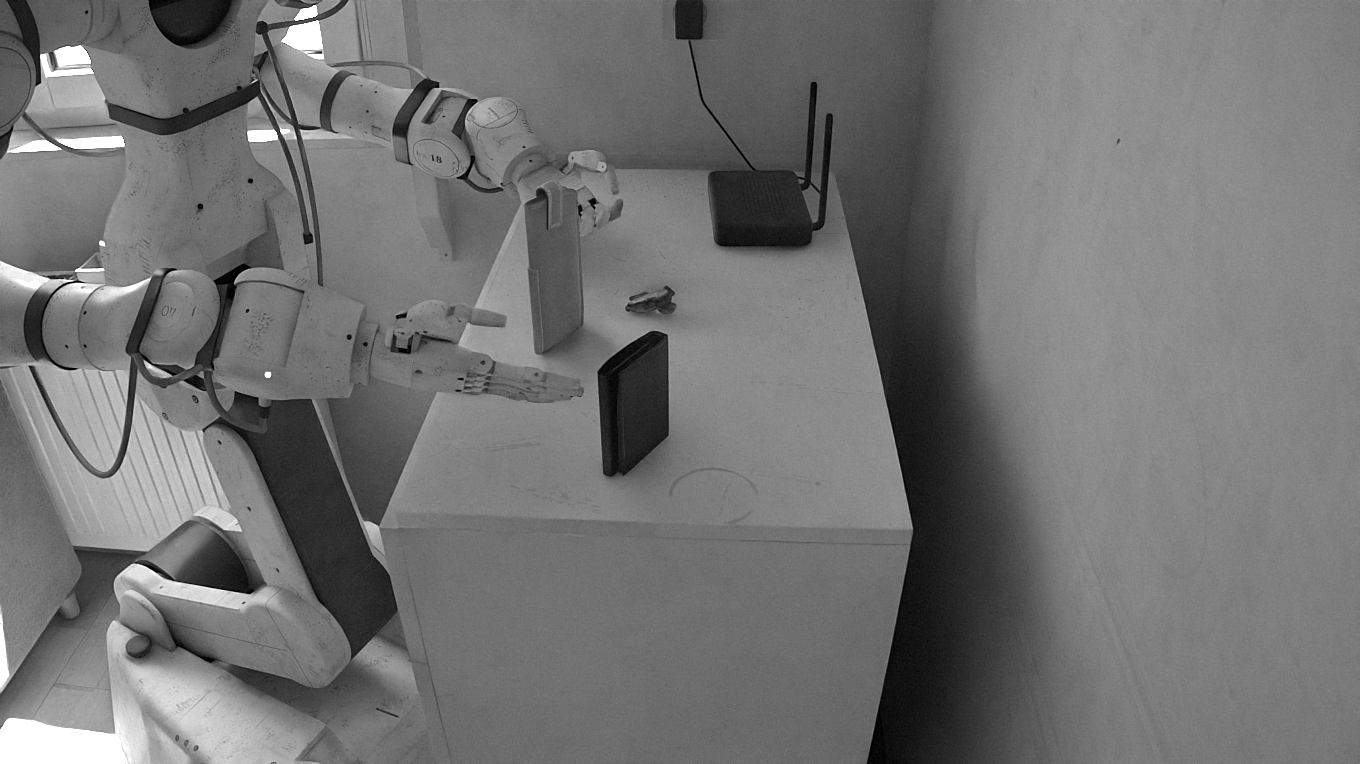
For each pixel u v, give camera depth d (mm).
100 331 832
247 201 1085
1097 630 759
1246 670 525
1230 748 535
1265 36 513
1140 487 690
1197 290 607
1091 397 795
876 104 1520
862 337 1087
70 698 1847
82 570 2154
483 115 1250
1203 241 598
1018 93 1005
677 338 1092
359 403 1917
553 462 914
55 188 1700
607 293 1180
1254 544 526
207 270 1117
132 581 1471
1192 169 612
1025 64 978
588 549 867
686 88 1531
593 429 955
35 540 1873
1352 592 430
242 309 803
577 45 1505
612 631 923
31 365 974
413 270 1746
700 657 934
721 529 843
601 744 1021
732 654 928
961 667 1188
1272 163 511
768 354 1061
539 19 1486
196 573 1519
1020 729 940
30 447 1874
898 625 1617
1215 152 579
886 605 879
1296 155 486
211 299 804
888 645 908
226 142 1025
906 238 1641
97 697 1852
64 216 1732
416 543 880
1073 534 826
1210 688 566
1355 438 434
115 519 1963
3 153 836
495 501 870
